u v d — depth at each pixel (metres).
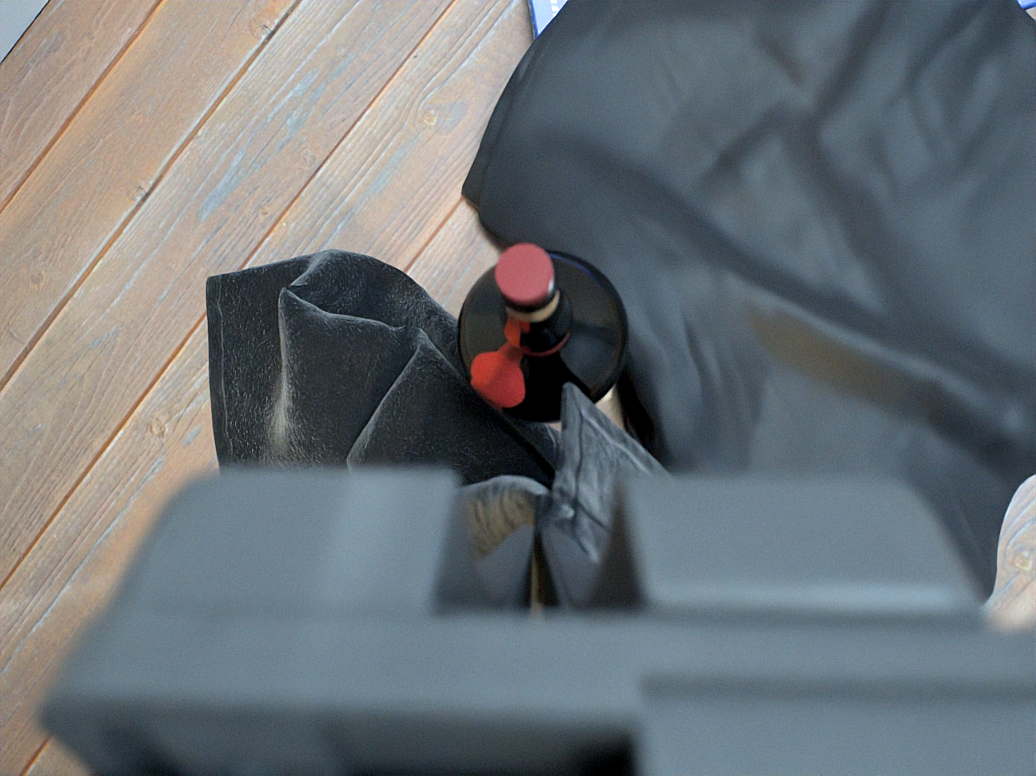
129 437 0.327
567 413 0.174
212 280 0.321
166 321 0.330
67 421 0.332
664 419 0.263
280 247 0.327
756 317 0.270
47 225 0.342
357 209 0.324
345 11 0.334
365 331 0.296
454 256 0.316
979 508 0.273
